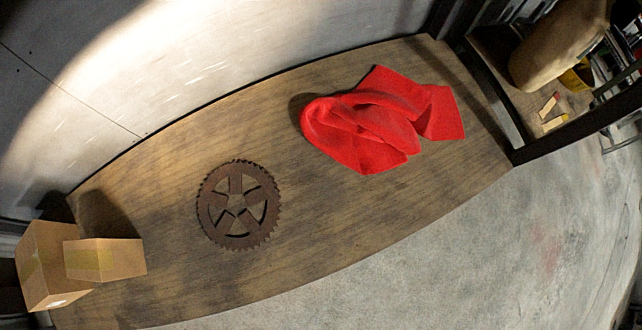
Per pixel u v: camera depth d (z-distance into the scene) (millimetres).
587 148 832
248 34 461
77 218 498
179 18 333
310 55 627
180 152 552
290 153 549
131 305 441
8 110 161
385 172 536
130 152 555
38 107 238
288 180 533
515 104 569
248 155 548
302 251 493
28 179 336
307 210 516
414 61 620
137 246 464
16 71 135
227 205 518
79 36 215
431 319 667
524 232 733
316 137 531
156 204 517
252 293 468
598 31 208
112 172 539
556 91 594
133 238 492
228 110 580
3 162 209
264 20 443
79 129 388
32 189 377
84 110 357
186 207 516
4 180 238
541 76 455
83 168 513
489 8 630
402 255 731
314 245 497
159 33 336
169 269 476
